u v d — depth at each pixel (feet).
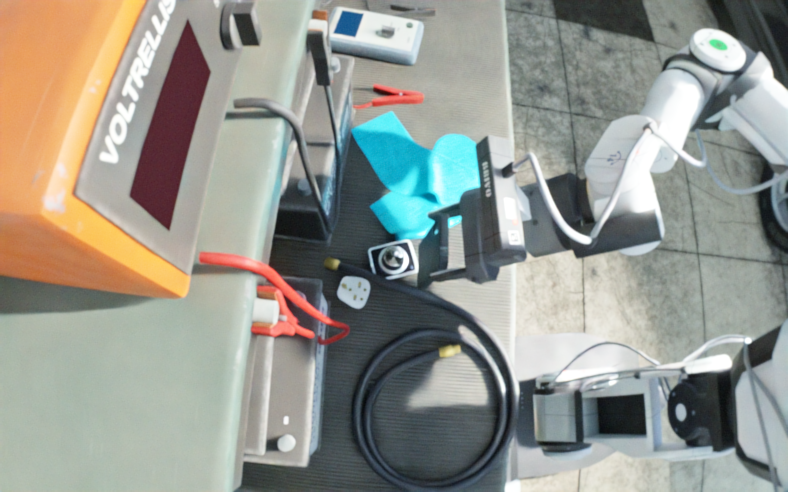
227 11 0.888
